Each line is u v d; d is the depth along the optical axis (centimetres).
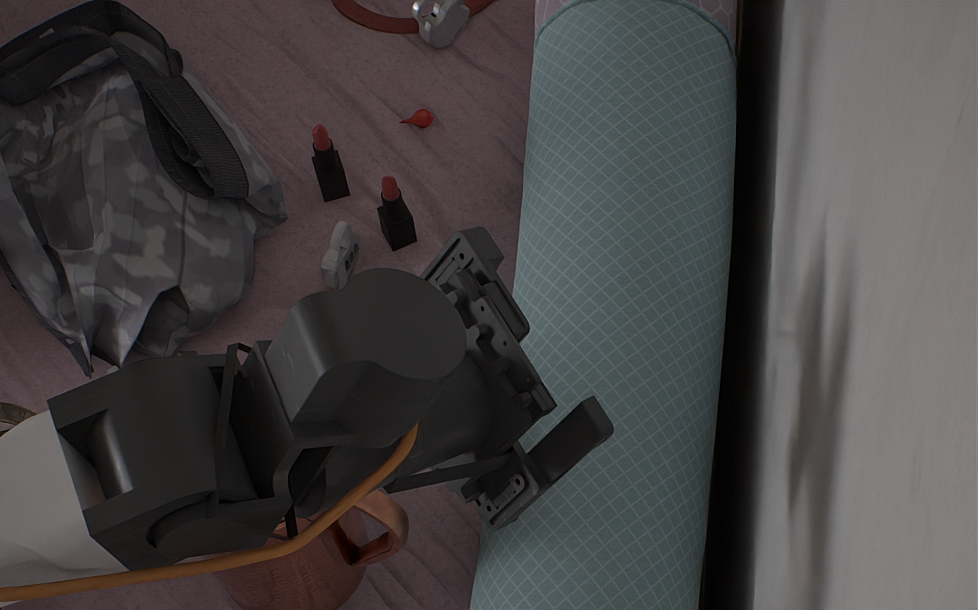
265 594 104.2
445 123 128.1
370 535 113.8
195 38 132.0
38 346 120.8
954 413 40.5
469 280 72.8
